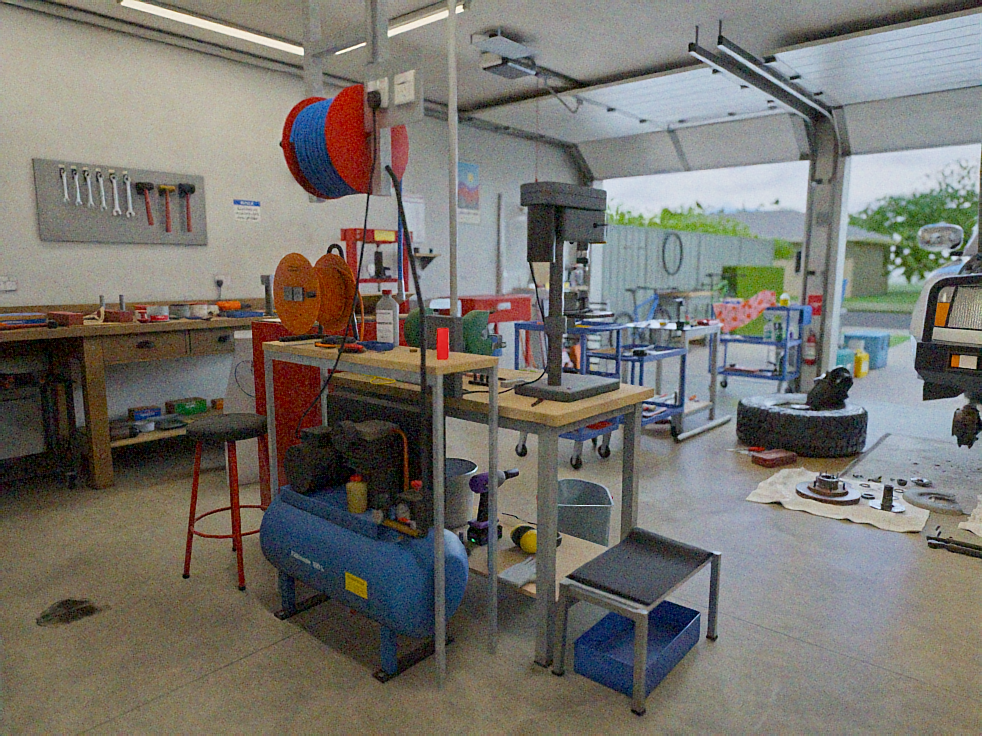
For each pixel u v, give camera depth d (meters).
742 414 4.639
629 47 4.545
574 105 5.707
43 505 3.431
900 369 8.169
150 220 4.253
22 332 3.290
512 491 3.664
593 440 4.621
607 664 1.940
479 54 4.701
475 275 6.766
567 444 4.646
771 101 5.478
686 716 1.826
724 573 2.684
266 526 2.300
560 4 3.808
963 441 3.950
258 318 4.240
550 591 2.019
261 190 4.916
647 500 3.527
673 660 2.031
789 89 4.996
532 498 3.554
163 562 2.771
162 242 4.403
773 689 1.944
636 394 2.240
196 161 4.537
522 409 1.976
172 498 3.540
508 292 7.190
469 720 1.807
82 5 3.840
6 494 3.595
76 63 3.948
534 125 6.502
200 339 4.029
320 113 1.908
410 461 2.160
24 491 3.644
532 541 2.364
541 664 2.054
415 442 2.133
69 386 3.572
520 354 7.459
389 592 1.880
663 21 4.065
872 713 1.840
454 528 2.622
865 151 5.948
